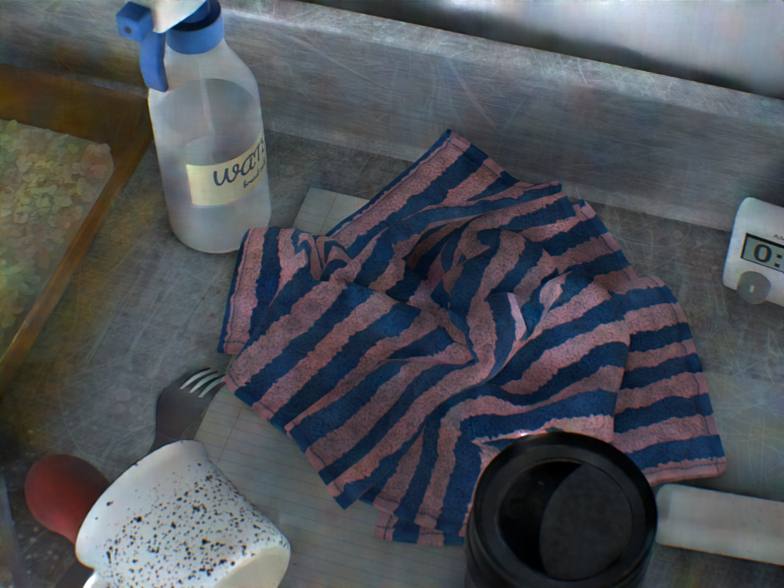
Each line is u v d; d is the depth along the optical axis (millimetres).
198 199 967
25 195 1026
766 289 952
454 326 931
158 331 966
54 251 992
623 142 995
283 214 1031
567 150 1017
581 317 917
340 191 1044
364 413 888
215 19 894
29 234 1003
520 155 1034
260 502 879
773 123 944
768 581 839
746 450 885
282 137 1079
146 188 1048
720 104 954
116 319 972
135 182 1052
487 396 884
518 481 697
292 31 1015
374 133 1063
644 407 908
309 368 922
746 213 933
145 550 771
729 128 957
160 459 798
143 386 937
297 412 916
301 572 848
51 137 1062
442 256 979
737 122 951
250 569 783
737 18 948
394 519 865
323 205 1033
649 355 940
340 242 1005
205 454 830
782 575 841
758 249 940
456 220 977
